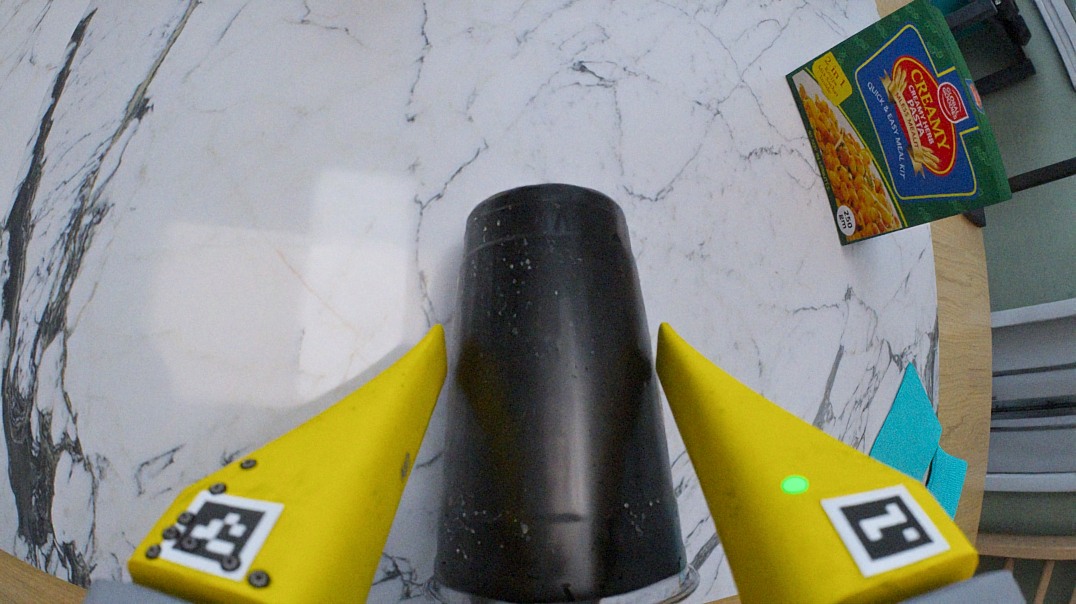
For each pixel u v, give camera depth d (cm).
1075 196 76.5
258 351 18.3
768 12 33.5
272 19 19.8
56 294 14.7
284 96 19.8
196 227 17.8
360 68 21.2
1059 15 70.3
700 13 30.2
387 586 18.8
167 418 16.4
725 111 29.4
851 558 6.0
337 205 20.2
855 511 6.9
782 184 30.5
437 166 22.1
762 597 7.1
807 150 32.2
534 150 24.0
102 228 15.9
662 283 25.7
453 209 22.1
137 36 16.9
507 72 24.0
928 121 23.5
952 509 34.4
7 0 12.1
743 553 8.2
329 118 20.5
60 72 14.9
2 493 11.6
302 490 7.9
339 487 8.3
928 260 37.9
